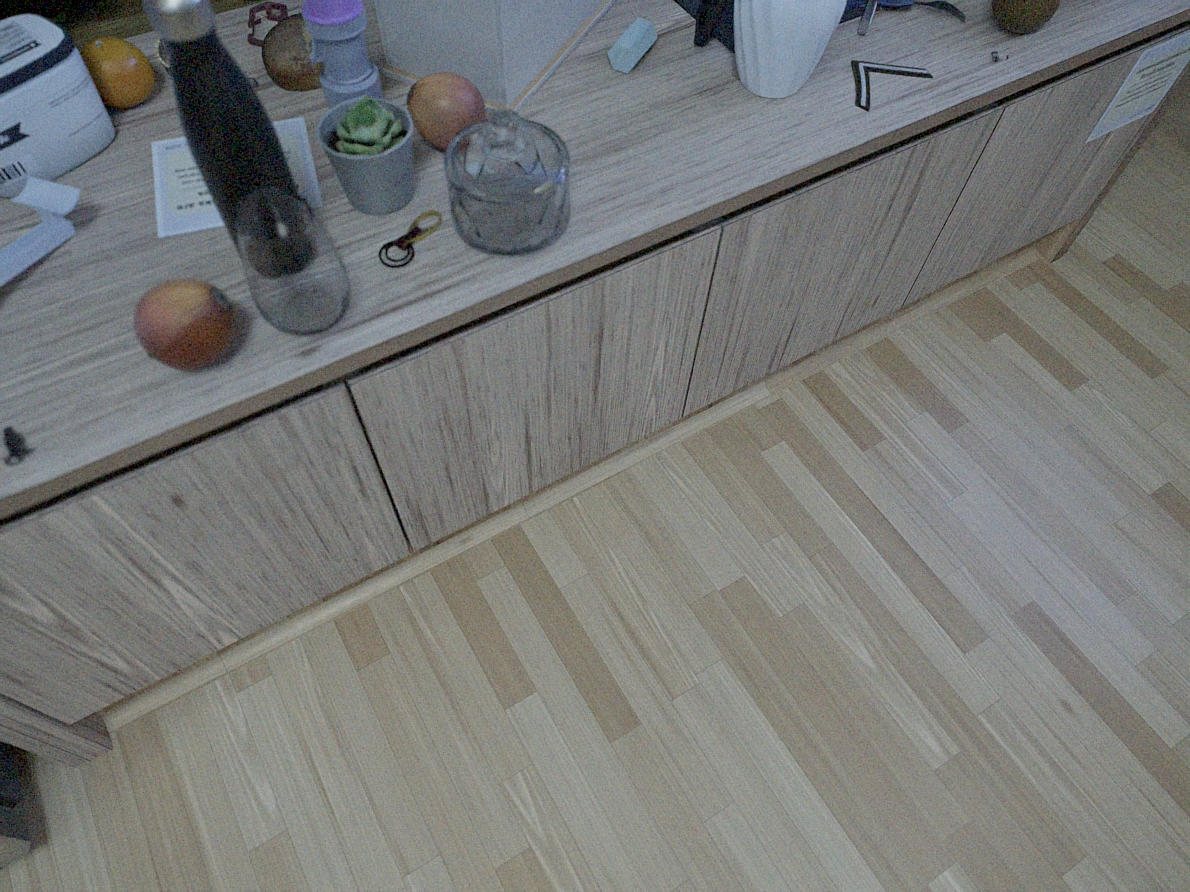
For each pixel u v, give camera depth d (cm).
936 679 113.6
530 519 124.5
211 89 60.8
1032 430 136.5
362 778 104.2
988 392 140.4
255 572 92.3
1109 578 122.7
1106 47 104.2
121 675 93.7
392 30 89.6
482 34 84.6
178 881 97.5
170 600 87.6
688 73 96.7
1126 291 154.2
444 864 99.4
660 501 127.0
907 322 148.0
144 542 78.1
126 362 71.6
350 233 80.9
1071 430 136.8
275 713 108.1
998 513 127.9
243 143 64.4
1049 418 137.9
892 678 113.5
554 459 110.2
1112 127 125.0
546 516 124.9
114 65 84.9
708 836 102.1
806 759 107.4
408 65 92.5
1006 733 110.0
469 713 109.0
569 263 79.8
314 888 97.6
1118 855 102.6
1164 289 154.8
